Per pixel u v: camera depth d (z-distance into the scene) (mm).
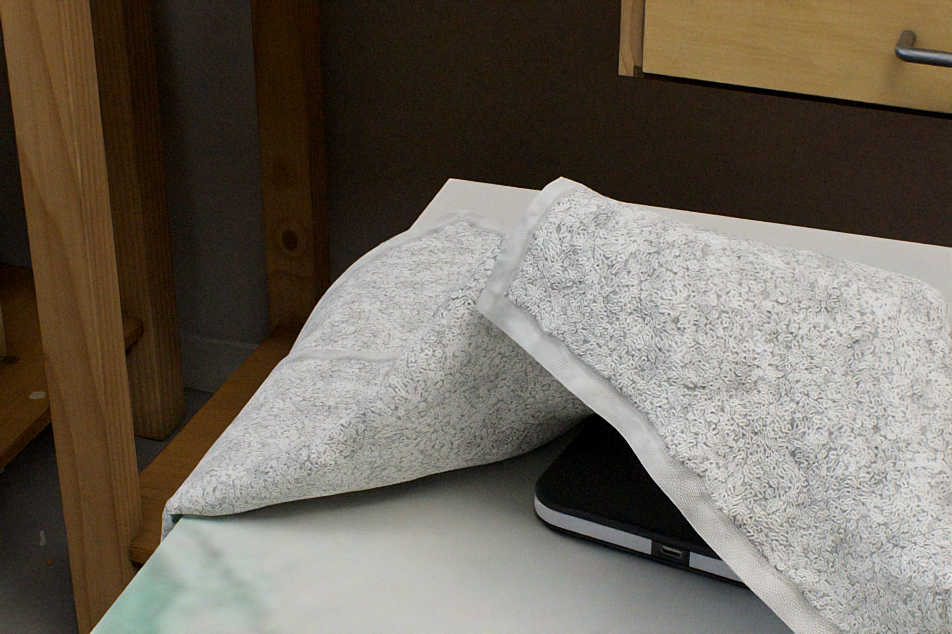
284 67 1994
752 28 1302
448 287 945
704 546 738
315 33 1995
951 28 1255
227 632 717
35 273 1655
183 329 2315
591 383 669
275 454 763
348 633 717
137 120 2046
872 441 630
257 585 742
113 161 2071
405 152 2094
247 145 2160
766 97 1922
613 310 667
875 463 627
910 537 616
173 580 745
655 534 746
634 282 664
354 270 969
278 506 789
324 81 2088
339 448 744
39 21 1531
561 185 701
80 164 1587
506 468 814
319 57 2016
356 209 2151
